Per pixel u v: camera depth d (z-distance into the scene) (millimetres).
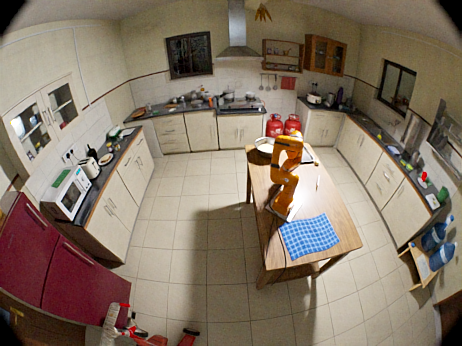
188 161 2920
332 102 2635
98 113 1756
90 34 1118
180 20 1870
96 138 1768
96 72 1530
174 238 1862
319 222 1015
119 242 1506
